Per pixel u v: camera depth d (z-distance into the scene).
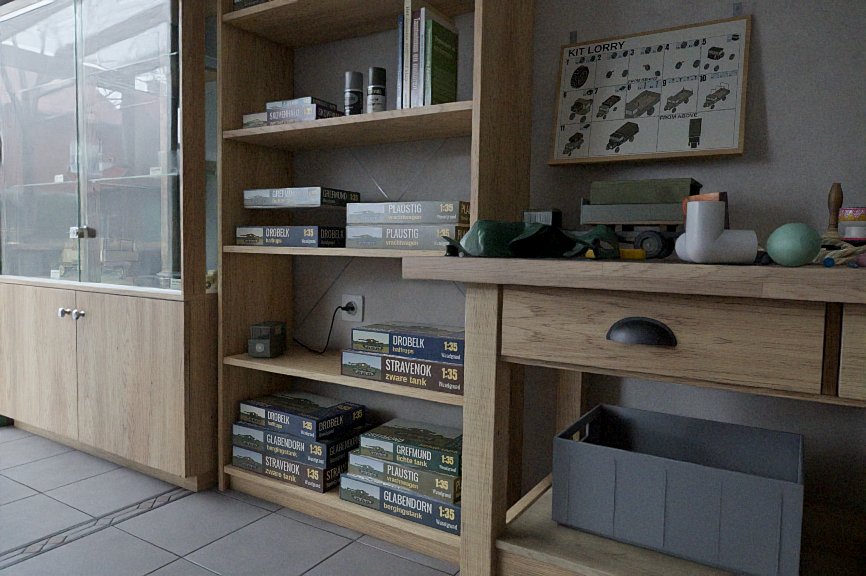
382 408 1.918
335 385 2.018
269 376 2.007
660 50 1.413
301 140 1.816
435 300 1.795
